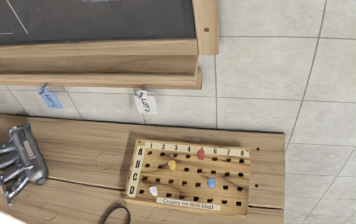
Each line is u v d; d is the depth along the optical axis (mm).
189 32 608
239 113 796
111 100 924
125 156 928
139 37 660
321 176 914
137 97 786
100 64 720
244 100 750
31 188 975
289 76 640
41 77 751
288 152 866
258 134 819
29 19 713
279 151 771
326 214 1131
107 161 939
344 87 602
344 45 523
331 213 1111
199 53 632
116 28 658
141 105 808
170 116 901
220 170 774
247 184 729
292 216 1233
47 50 772
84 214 870
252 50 621
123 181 886
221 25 598
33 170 932
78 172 951
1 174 985
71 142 1021
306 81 633
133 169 861
